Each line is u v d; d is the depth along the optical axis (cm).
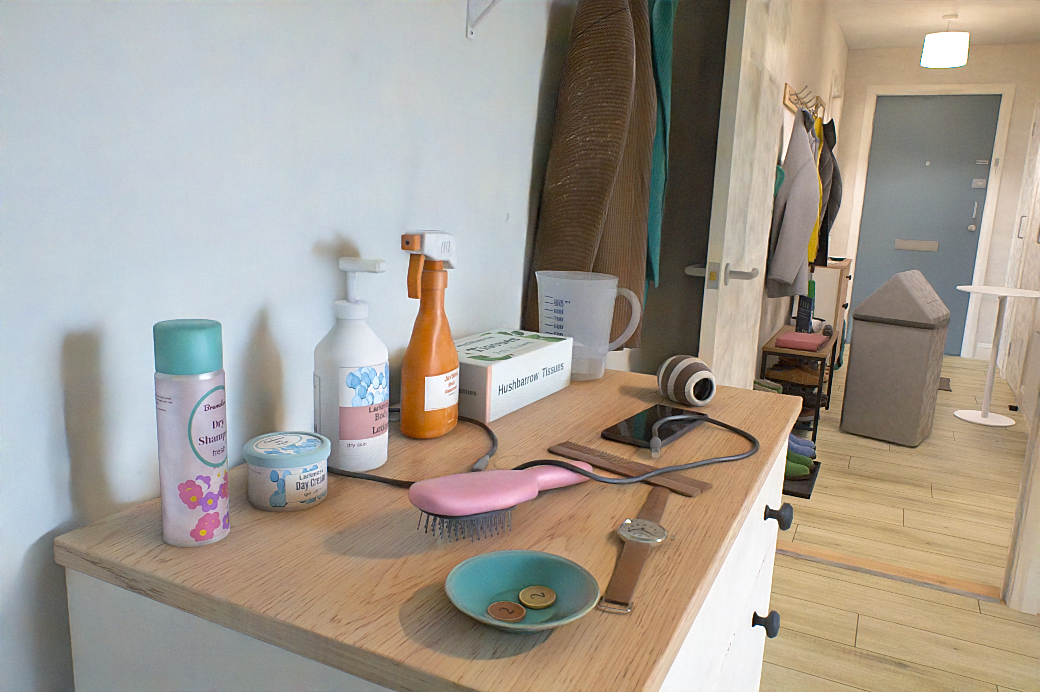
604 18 123.3
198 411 56.1
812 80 445.0
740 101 167.9
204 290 71.0
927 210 615.5
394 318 98.8
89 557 56.7
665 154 154.9
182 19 65.3
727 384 203.1
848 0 472.6
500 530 62.9
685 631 51.7
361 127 88.2
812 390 377.2
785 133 377.5
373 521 63.5
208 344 55.9
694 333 253.7
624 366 189.4
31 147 55.5
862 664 201.2
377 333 95.9
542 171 133.1
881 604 231.7
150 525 61.1
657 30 149.9
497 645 47.1
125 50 61.0
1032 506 225.8
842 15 511.2
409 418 83.7
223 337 73.7
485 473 64.4
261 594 51.7
